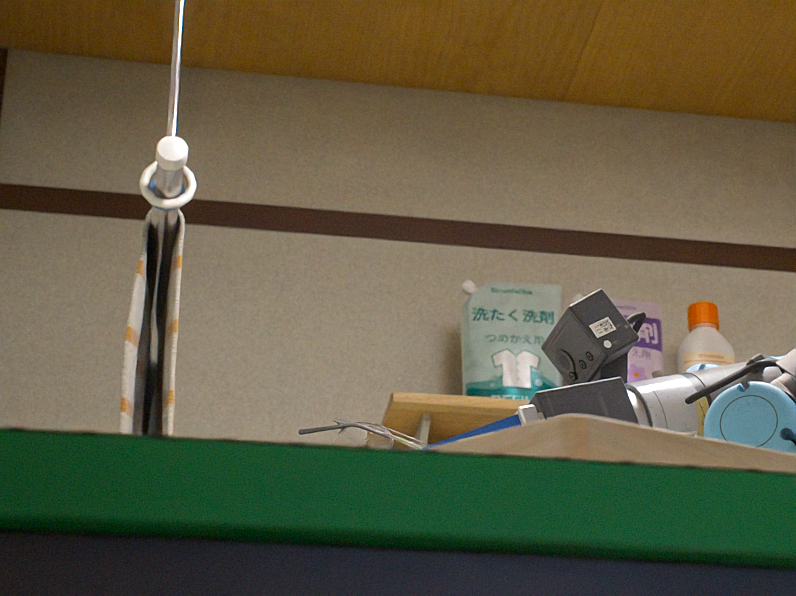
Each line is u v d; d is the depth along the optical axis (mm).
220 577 762
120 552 759
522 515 784
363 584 770
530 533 781
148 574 757
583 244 3766
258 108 3772
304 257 3648
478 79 3834
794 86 3874
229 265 3612
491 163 3814
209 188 3676
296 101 3795
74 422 3424
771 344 3748
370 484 779
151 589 755
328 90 3820
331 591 767
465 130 3836
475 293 3534
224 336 3547
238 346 3543
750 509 803
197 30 3684
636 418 1441
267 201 3686
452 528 776
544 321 3512
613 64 3798
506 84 3850
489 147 3829
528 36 3716
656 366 3518
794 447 1346
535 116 3881
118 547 760
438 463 788
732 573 800
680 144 3915
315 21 3665
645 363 3509
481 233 3735
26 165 3628
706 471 807
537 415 1415
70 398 3442
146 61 3767
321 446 784
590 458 854
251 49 3738
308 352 3563
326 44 3727
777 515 804
